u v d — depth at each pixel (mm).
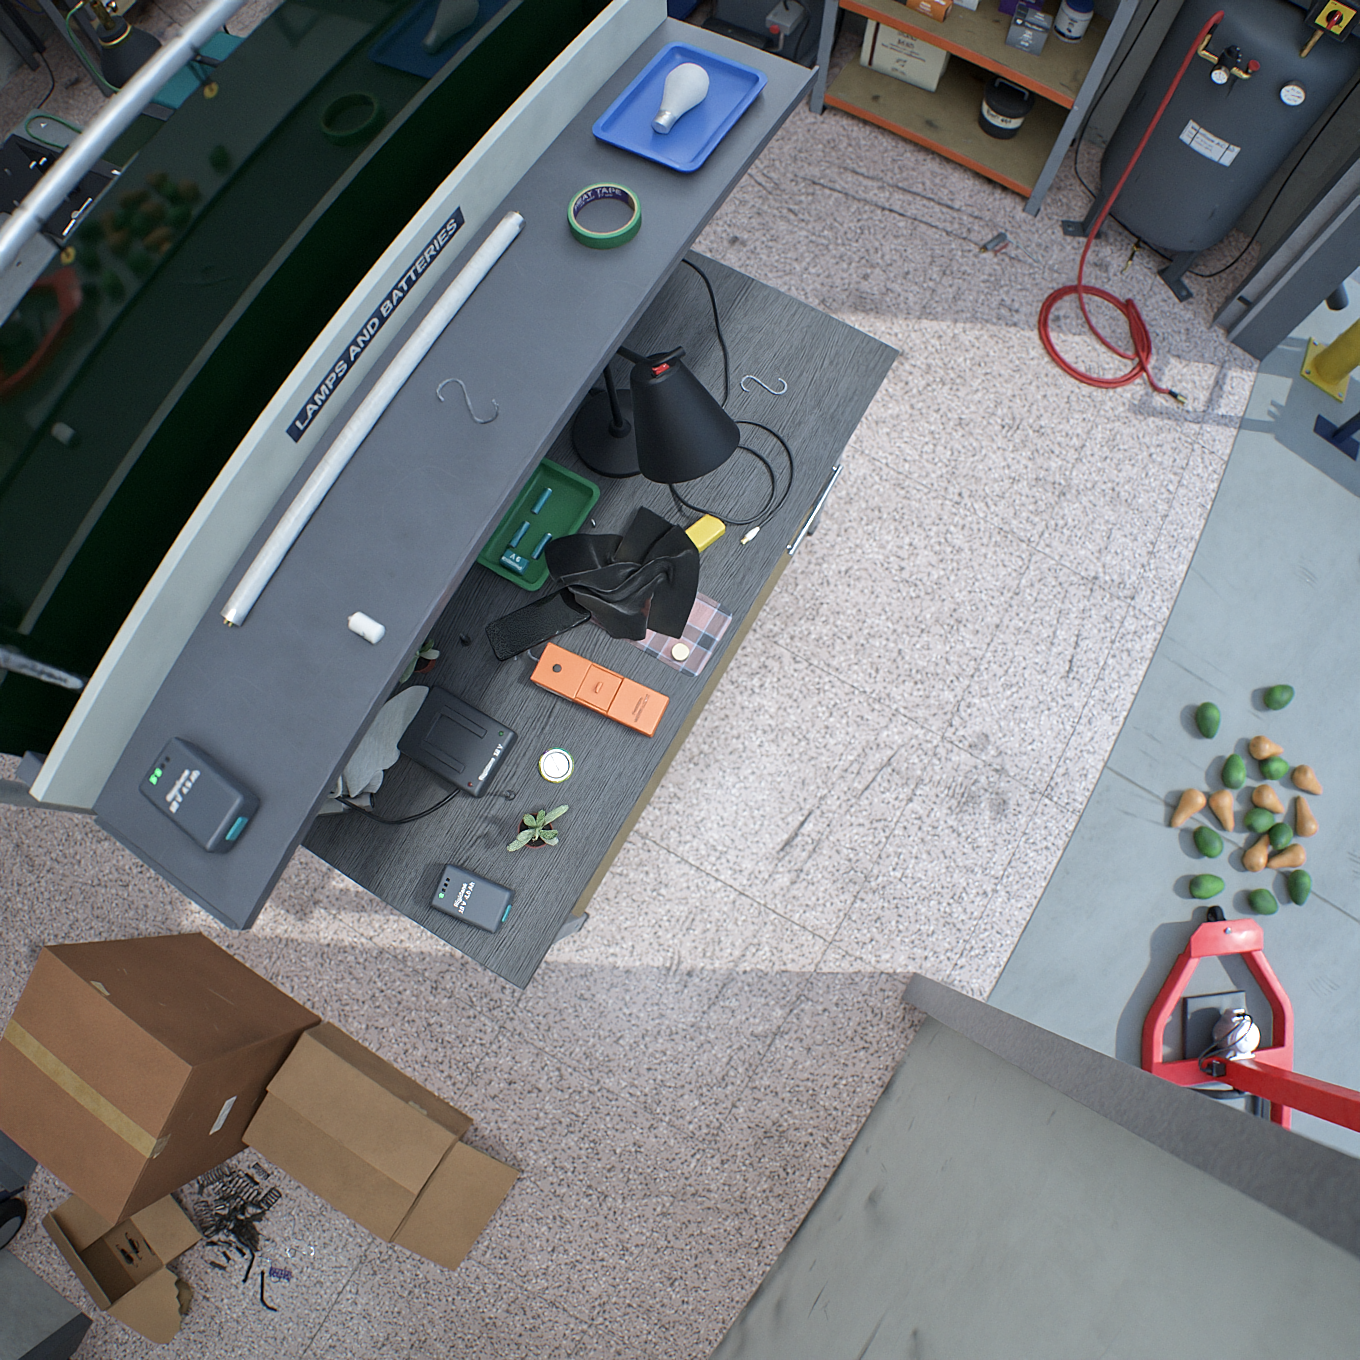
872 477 2617
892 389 2673
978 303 2733
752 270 2761
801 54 2771
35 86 3066
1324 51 1705
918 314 2725
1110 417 2652
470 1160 2109
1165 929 2348
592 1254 2201
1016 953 2347
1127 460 2623
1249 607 2527
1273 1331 688
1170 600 2534
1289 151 2040
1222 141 2030
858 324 2718
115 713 950
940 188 2827
